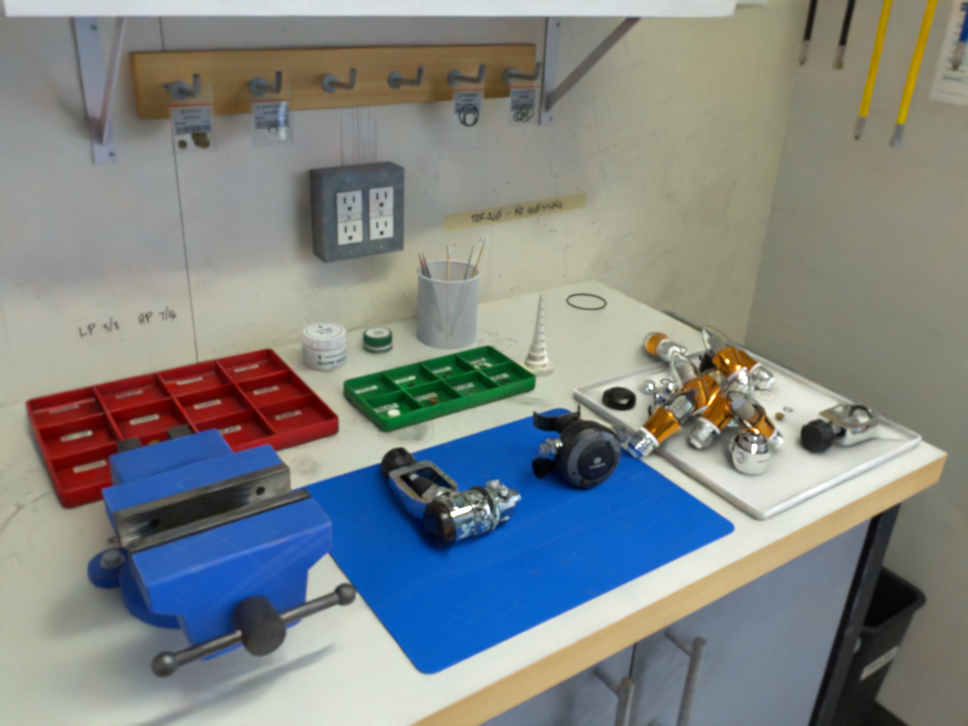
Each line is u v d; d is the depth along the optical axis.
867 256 1.510
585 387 1.068
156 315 1.043
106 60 0.903
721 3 1.050
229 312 1.096
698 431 0.953
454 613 0.707
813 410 1.057
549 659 0.678
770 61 1.497
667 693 0.894
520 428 0.984
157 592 0.546
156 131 0.960
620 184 1.405
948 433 1.453
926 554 1.536
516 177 1.276
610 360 1.167
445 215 1.228
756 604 0.933
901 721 1.653
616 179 1.395
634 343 1.221
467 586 0.738
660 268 1.544
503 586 0.740
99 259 0.978
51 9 0.654
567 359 1.163
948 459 1.463
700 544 0.807
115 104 0.925
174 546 0.576
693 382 0.988
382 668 0.654
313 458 0.911
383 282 1.214
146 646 0.661
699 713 0.958
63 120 0.902
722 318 1.711
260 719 0.605
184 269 1.040
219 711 0.609
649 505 0.860
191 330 1.076
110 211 0.965
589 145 1.334
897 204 1.443
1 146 0.878
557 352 1.181
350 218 1.096
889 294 1.490
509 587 0.739
